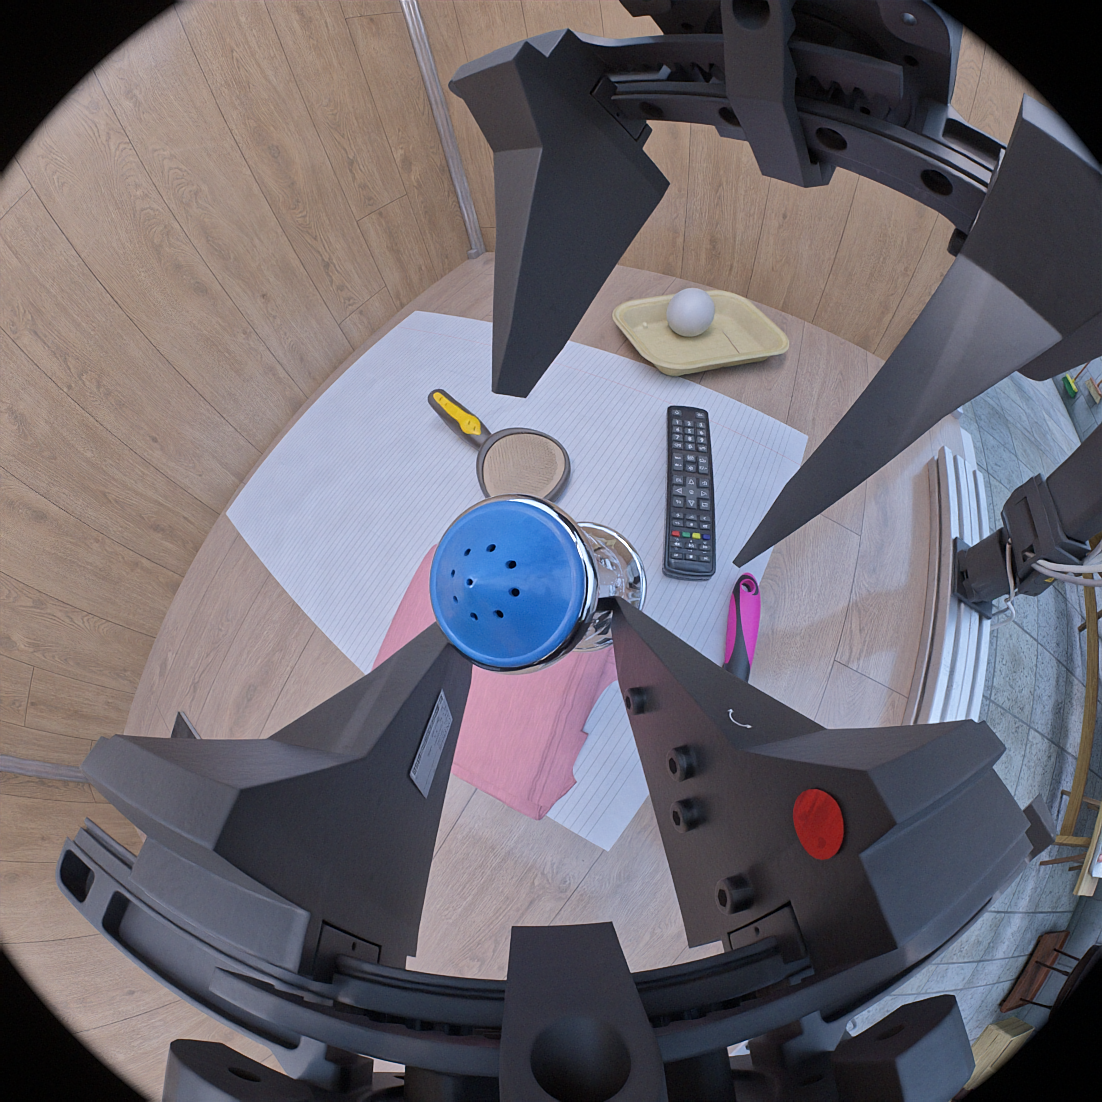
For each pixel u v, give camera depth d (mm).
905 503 320
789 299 438
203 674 344
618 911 222
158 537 349
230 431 405
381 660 313
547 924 222
